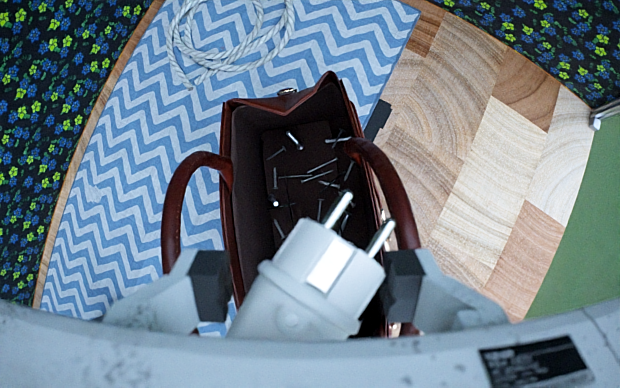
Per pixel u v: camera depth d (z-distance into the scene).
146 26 0.562
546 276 1.144
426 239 0.498
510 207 0.480
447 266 0.493
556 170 0.469
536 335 0.056
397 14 0.503
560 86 0.466
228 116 0.330
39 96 0.426
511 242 0.479
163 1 0.559
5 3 0.269
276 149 0.518
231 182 0.297
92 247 0.568
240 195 0.364
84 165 0.573
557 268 1.137
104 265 0.564
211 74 0.533
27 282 0.558
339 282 0.090
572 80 0.432
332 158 0.509
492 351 0.054
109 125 0.566
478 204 0.488
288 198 0.516
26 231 0.517
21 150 0.437
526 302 0.473
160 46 0.555
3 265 0.473
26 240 0.524
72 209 0.576
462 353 0.055
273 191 0.518
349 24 0.513
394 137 0.505
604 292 1.094
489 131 0.486
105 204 0.564
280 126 0.504
